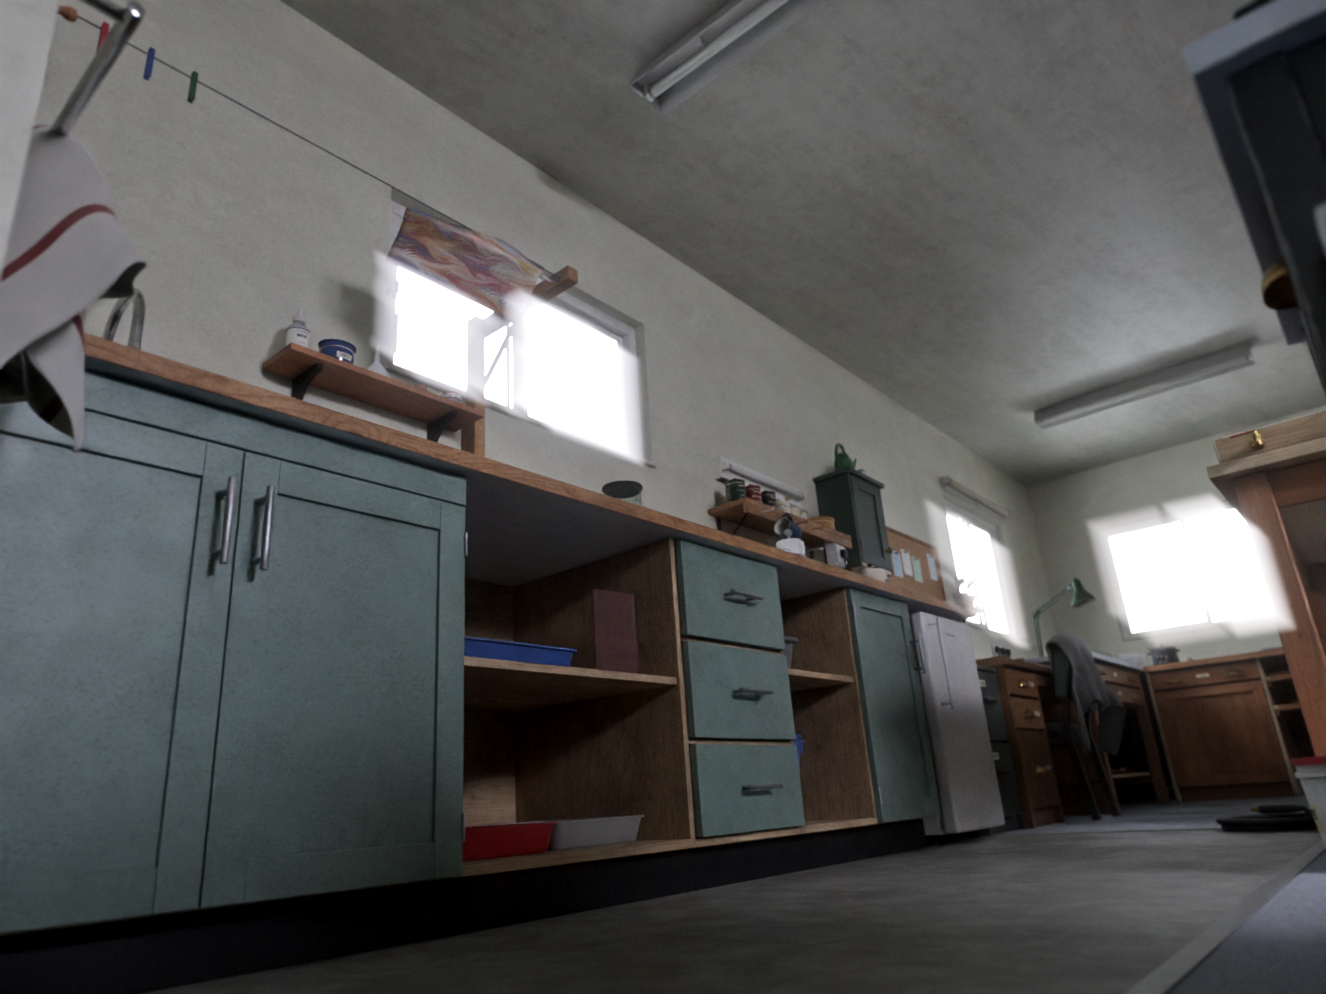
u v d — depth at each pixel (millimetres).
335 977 1207
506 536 2176
